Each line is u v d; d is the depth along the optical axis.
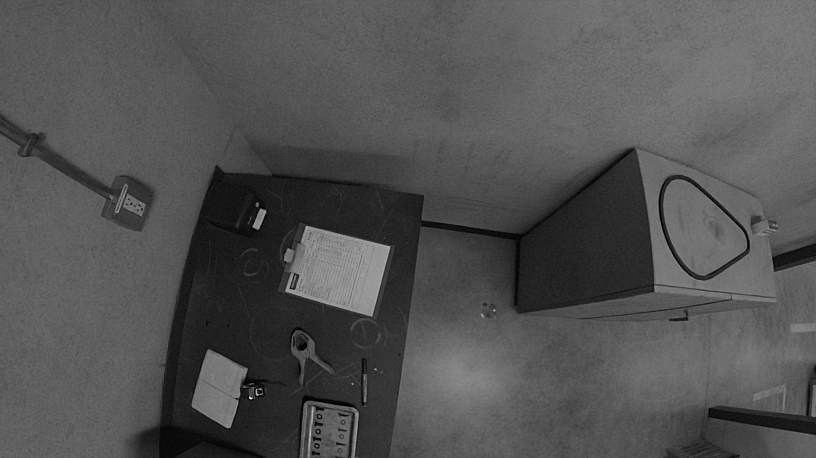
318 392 0.794
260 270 0.891
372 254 0.906
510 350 1.657
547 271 1.341
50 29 0.253
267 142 1.132
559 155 0.942
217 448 0.709
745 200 0.736
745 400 1.440
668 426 1.460
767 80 0.351
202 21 0.561
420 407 1.565
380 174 1.296
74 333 0.431
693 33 0.374
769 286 0.637
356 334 0.843
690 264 0.662
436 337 1.679
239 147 1.088
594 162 0.929
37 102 0.283
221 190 0.826
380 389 0.800
